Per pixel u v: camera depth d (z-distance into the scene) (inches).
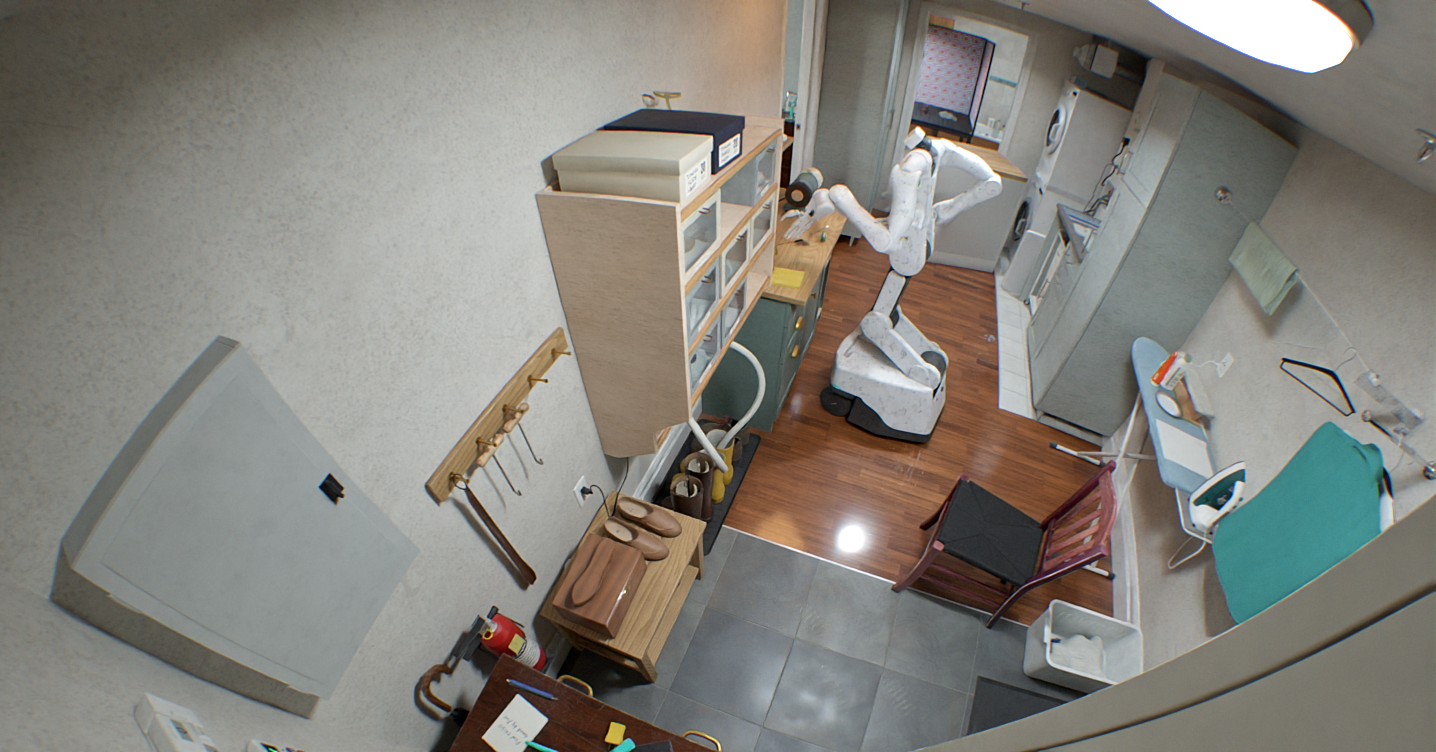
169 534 15.33
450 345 36.32
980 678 75.17
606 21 34.31
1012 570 66.95
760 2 59.11
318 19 13.62
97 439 12.16
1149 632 67.57
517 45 27.59
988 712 71.78
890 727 71.67
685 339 47.42
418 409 35.33
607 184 37.33
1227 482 48.01
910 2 101.63
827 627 81.28
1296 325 40.69
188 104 10.27
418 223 28.43
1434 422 17.50
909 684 75.42
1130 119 83.92
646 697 74.88
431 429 37.46
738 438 95.01
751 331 84.41
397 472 35.13
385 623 37.73
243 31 10.46
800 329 94.28
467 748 39.85
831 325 125.52
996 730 9.79
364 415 30.30
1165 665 5.22
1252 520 40.56
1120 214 70.58
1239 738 3.23
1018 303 136.67
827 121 119.16
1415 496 19.66
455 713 47.73
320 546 25.72
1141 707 5.40
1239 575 40.83
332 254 23.13
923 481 97.83
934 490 96.60
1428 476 18.03
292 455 22.20
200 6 7.81
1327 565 26.93
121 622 14.49
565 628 69.73
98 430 12.13
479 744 40.15
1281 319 44.18
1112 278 73.25
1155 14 23.03
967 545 69.35
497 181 33.54
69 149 6.26
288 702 27.96
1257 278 41.49
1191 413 62.59
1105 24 47.88
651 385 54.59
